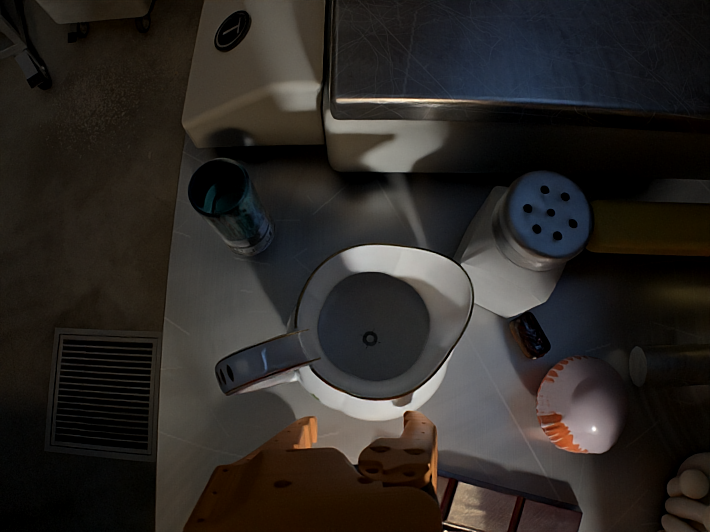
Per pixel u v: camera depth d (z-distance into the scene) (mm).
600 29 201
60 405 1099
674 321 261
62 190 1248
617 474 238
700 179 265
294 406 251
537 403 230
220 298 267
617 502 233
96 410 1091
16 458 1046
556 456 241
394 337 256
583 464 240
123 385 1215
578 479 238
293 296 267
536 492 236
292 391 253
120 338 1133
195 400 252
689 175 260
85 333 1135
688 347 235
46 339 1131
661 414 246
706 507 187
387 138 230
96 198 1239
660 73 195
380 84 192
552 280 202
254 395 253
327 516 101
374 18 202
